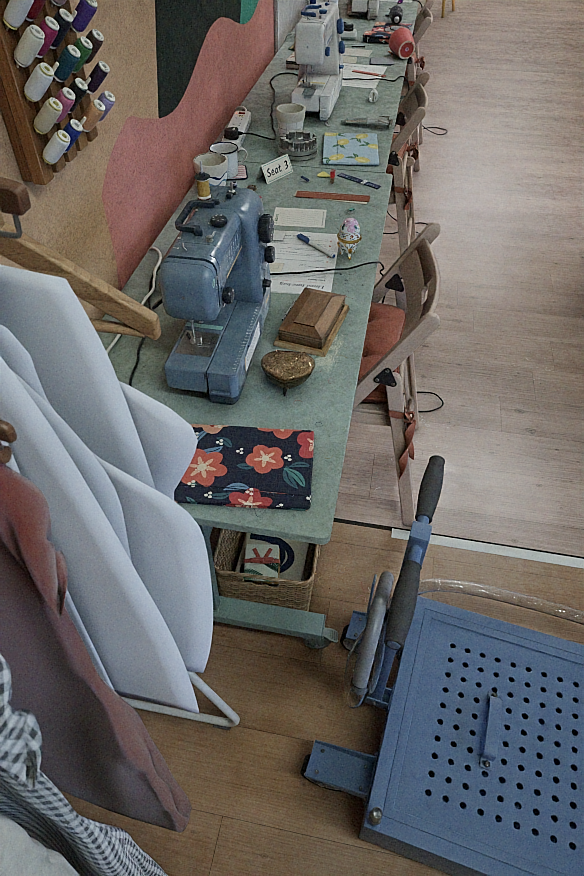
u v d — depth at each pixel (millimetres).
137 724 713
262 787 1400
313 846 1322
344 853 1313
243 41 2414
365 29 3092
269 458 1088
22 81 955
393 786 1236
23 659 582
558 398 2295
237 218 1151
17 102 962
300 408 1194
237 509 1026
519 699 1359
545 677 1393
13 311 453
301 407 1196
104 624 663
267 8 2703
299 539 1001
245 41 2441
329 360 1295
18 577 438
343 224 1516
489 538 1866
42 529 403
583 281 2843
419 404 2274
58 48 1037
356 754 1321
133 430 523
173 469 570
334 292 1470
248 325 1233
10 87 947
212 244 1069
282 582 1537
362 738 1472
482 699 1359
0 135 988
